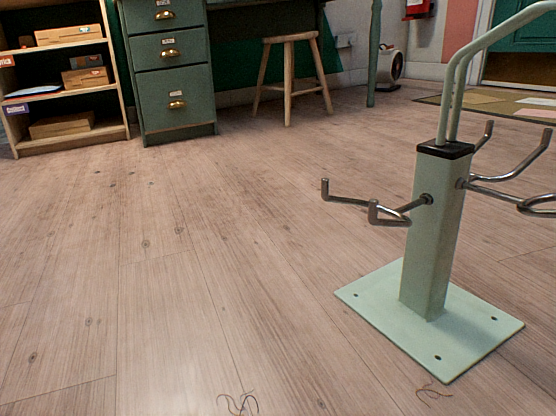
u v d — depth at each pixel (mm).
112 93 2112
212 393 480
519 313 536
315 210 907
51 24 1922
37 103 2047
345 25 2278
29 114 2060
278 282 671
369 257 705
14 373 553
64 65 2006
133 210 1045
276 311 603
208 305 638
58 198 1209
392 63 2047
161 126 1620
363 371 482
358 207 893
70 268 804
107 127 1873
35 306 697
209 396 477
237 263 742
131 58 1509
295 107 2049
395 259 689
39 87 1730
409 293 553
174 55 1497
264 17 2092
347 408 439
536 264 628
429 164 468
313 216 881
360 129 1497
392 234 767
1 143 2153
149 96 1562
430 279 511
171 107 1577
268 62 2261
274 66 2278
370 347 515
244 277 697
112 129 1811
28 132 1988
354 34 2273
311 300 617
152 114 1592
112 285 727
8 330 644
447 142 468
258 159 1315
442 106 440
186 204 1037
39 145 1755
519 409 413
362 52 2366
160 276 734
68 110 2095
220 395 476
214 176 1214
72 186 1301
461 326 523
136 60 1499
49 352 583
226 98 2272
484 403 424
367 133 1435
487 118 1417
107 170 1422
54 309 681
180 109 1610
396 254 703
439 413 420
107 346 579
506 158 1049
